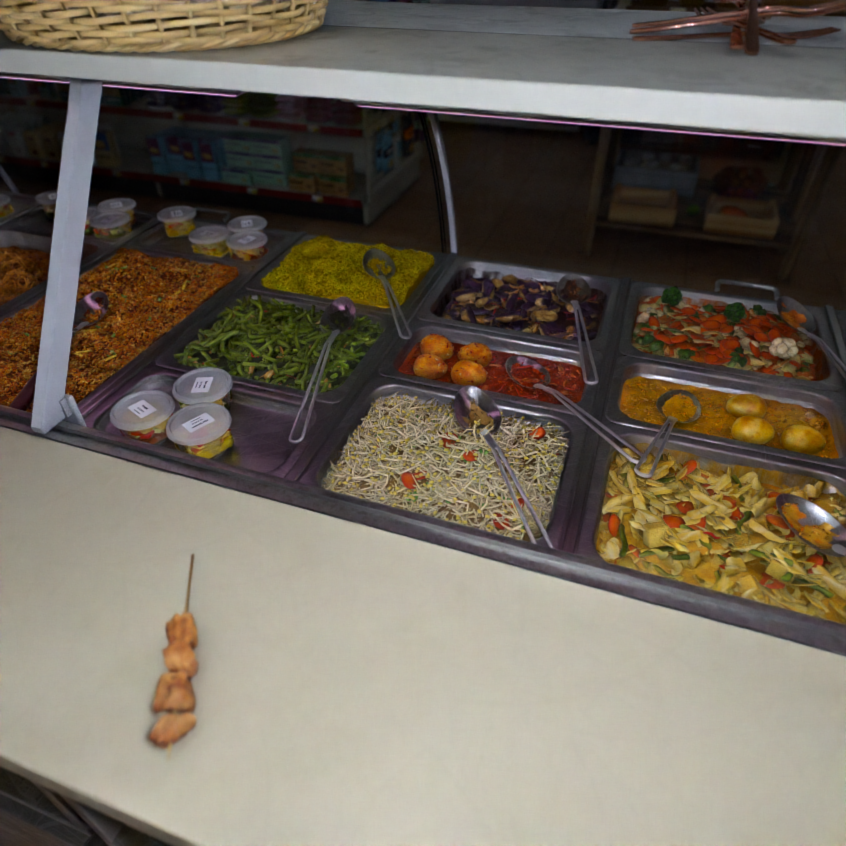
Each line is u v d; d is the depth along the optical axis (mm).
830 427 891
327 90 525
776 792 432
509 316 1095
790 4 2422
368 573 576
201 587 566
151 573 578
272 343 1012
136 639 526
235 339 1021
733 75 481
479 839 411
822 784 435
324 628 533
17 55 605
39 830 694
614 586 562
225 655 514
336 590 562
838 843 408
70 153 690
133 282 1189
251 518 629
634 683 493
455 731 465
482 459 794
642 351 1025
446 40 616
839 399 901
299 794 433
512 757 451
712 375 950
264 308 1113
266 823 420
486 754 453
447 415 884
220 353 1002
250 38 596
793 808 424
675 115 451
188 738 463
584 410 872
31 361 997
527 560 585
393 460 800
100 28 563
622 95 455
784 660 506
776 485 815
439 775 442
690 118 449
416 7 816
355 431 878
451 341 1069
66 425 743
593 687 490
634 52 558
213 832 416
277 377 972
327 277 1168
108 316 1095
